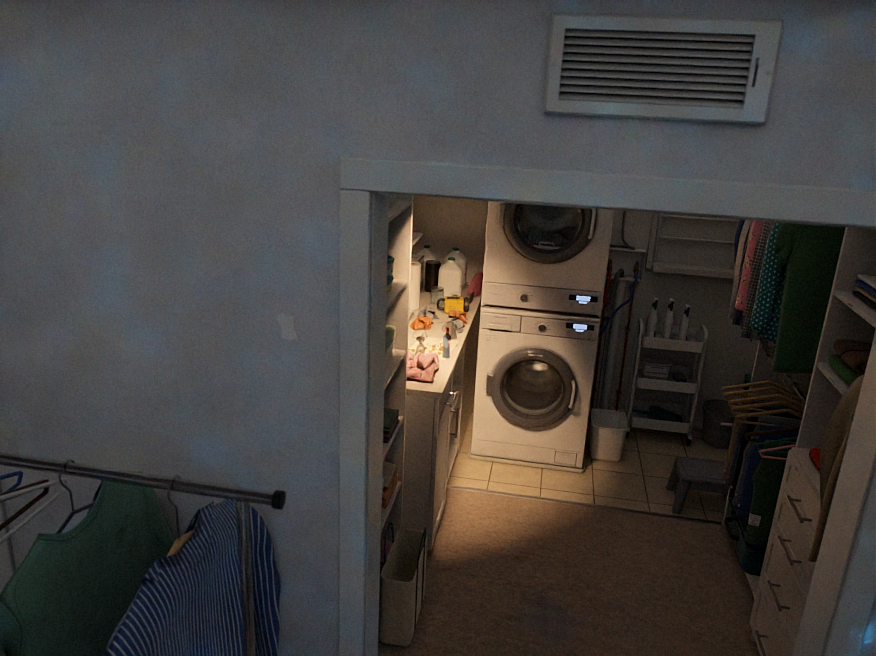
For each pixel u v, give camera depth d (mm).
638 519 3936
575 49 1184
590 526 3856
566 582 3412
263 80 1310
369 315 1414
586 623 3156
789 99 1160
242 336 1481
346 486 1531
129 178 1419
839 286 2580
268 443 1550
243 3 1274
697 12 1146
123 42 1337
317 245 1389
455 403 4129
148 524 1541
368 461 1517
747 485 3338
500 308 4202
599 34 1169
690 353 4880
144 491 1521
